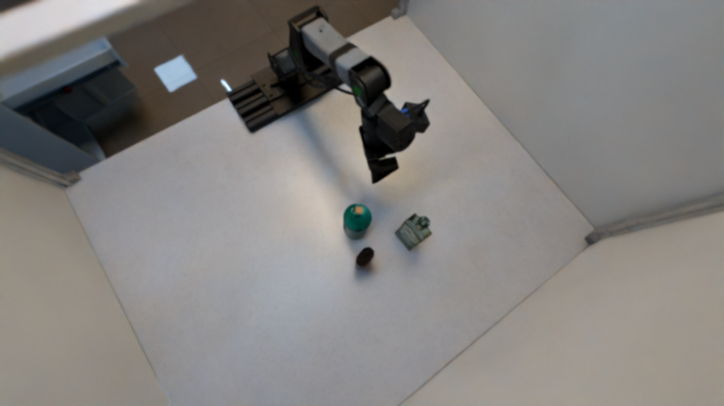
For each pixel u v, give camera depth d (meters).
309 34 0.659
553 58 0.872
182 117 1.928
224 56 2.071
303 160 1.073
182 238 0.973
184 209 0.999
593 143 0.911
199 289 0.935
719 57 0.602
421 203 1.058
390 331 0.938
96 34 0.235
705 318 0.468
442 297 0.976
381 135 0.652
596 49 0.771
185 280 0.940
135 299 0.916
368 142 0.732
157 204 0.998
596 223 1.060
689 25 0.612
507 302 0.985
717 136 0.669
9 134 1.259
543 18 0.836
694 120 0.687
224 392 0.865
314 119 1.120
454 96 1.188
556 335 0.687
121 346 0.813
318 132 1.107
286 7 2.219
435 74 1.210
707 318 0.465
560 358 0.605
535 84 0.964
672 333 0.482
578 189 1.045
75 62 1.348
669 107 0.711
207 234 0.982
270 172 1.053
